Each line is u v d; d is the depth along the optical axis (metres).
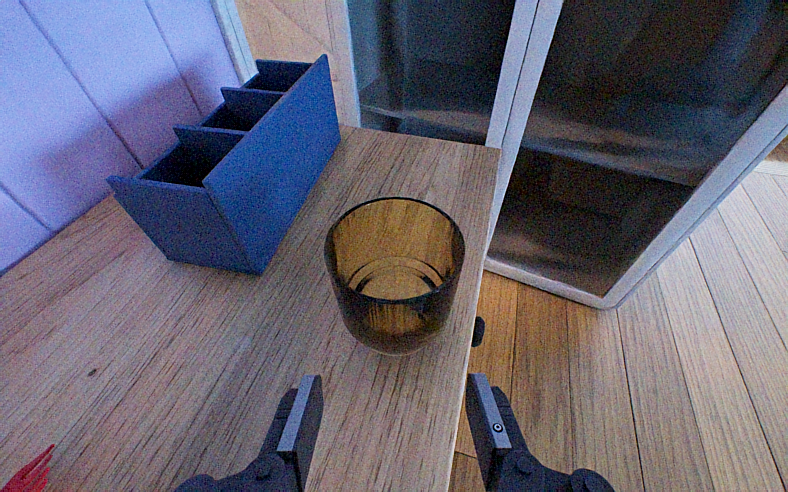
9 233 0.289
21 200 0.293
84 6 0.306
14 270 0.286
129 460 0.194
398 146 0.409
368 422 0.206
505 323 0.910
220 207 0.221
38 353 0.237
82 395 0.218
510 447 0.109
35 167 0.297
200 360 0.233
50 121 0.300
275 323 0.252
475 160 0.389
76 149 0.324
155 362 0.232
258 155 0.251
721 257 1.056
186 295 0.269
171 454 0.196
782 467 0.689
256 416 0.209
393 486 0.185
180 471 0.190
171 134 0.417
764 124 0.499
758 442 0.719
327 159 0.385
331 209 0.335
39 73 0.286
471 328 0.248
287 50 1.412
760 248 1.081
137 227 0.320
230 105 0.325
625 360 0.840
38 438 0.202
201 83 0.443
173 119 0.416
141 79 0.368
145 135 0.386
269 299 0.266
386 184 0.361
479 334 0.345
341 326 0.250
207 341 0.242
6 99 0.270
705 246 1.087
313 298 0.266
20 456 0.196
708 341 0.872
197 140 0.274
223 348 0.239
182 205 0.227
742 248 1.081
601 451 0.710
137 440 0.201
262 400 0.215
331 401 0.215
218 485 0.101
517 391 0.792
